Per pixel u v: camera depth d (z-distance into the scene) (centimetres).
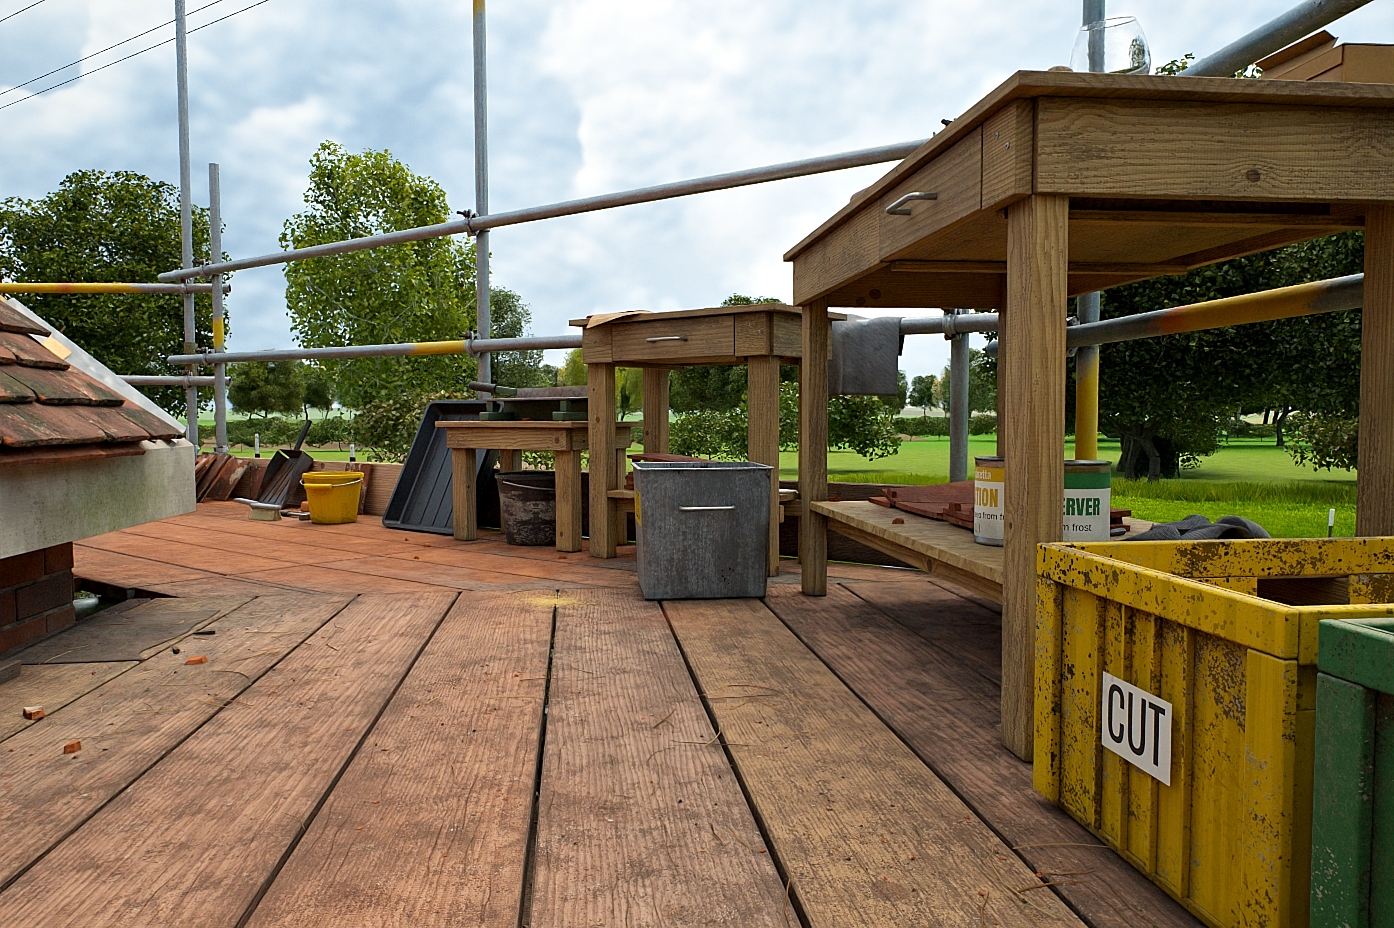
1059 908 84.8
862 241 178.0
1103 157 116.3
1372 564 110.3
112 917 83.7
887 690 152.5
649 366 298.2
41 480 168.1
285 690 153.4
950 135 132.0
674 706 144.2
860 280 235.8
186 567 280.4
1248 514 3045.1
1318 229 143.2
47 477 170.1
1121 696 91.4
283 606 221.7
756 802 108.6
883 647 180.7
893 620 204.5
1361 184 120.2
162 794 111.1
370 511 422.8
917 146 272.8
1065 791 103.8
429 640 193.2
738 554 228.5
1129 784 91.7
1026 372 118.7
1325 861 66.1
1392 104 118.9
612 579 257.1
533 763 120.7
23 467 162.7
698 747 126.3
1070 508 135.1
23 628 204.0
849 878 90.4
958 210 133.2
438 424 337.3
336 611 216.7
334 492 380.3
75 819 104.3
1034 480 118.5
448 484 370.1
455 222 390.7
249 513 418.7
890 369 280.2
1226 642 77.8
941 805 107.2
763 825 103.7
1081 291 210.4
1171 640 85.0
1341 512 3108.4
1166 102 116.8
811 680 158.2
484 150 389.4
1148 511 3081.3
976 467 153.6
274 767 119.6
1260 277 4420.2
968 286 239.0
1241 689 76.1
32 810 106.7
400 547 320.5
